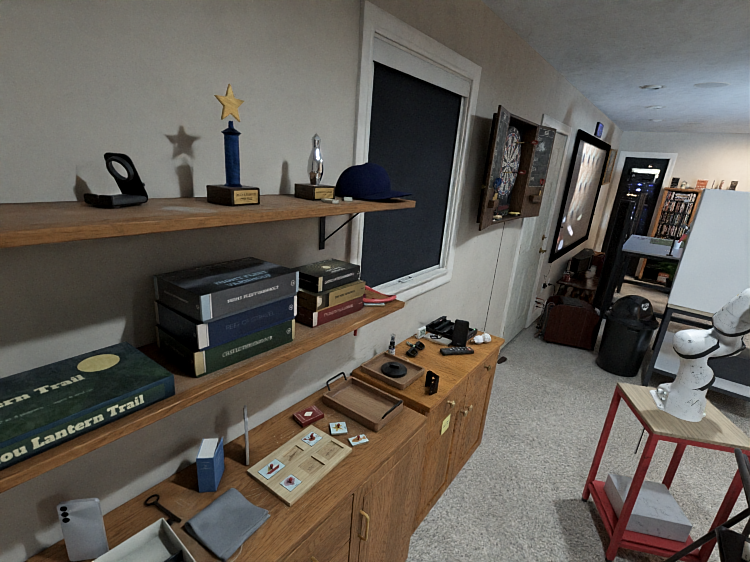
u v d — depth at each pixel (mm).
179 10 850
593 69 2923
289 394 1457
